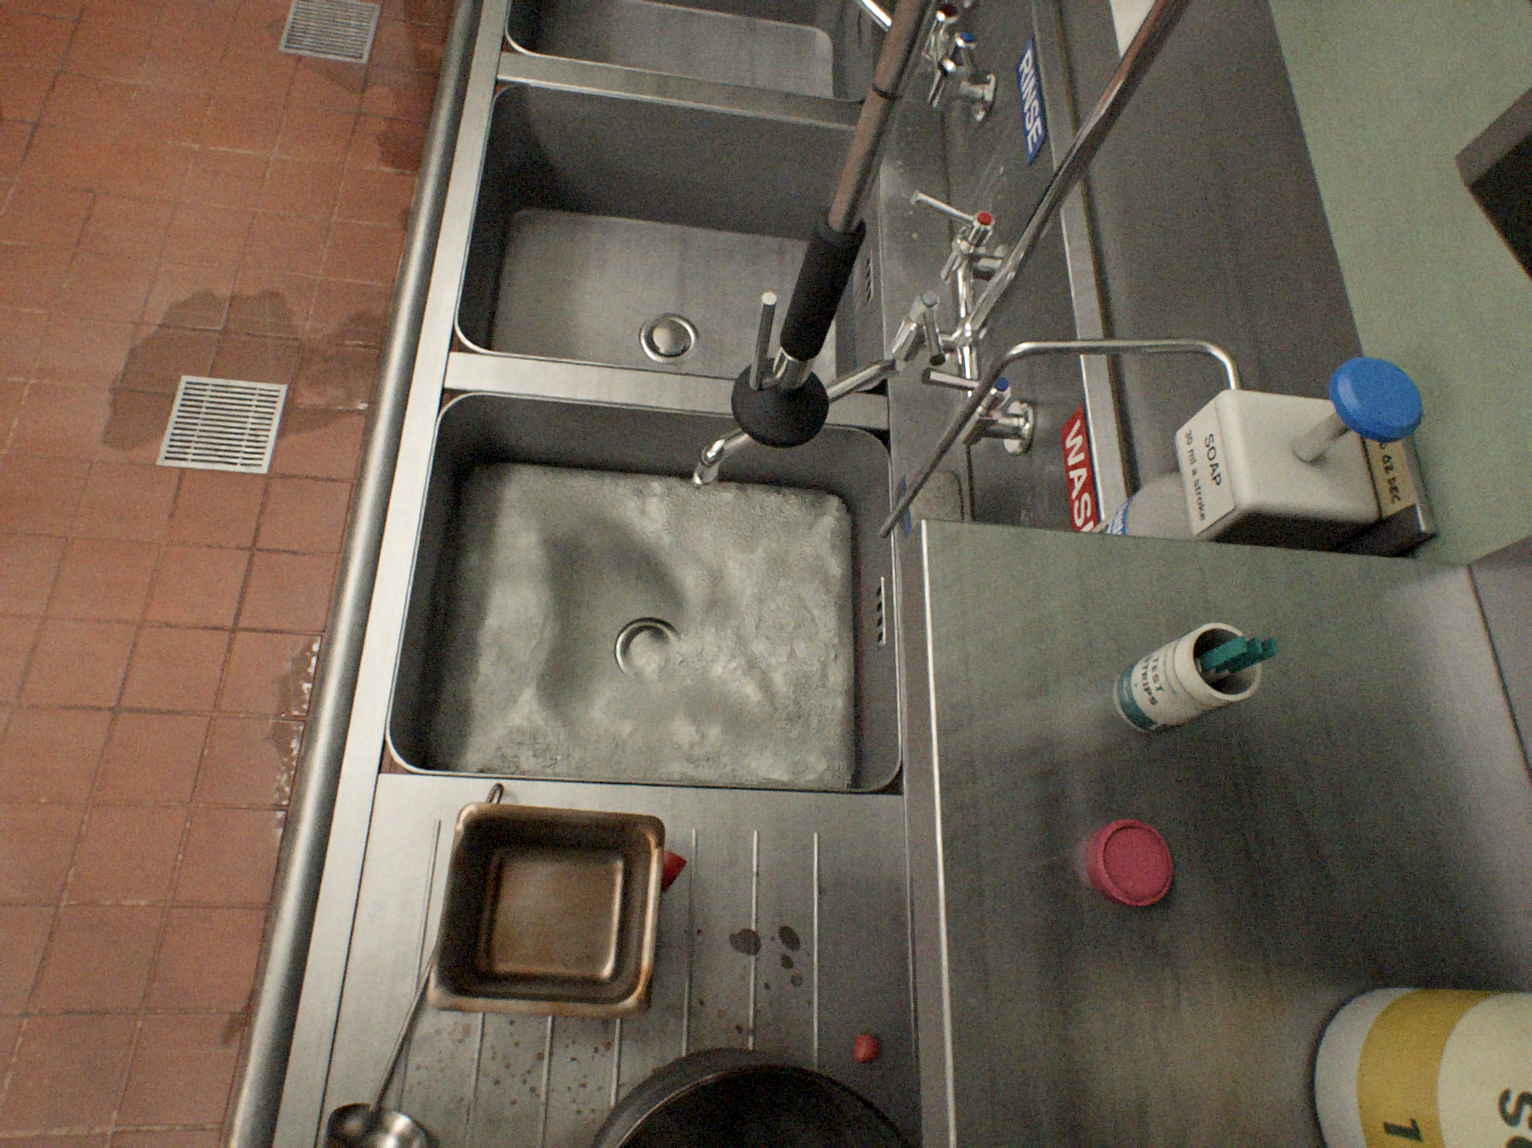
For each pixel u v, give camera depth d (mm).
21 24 2226
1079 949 387
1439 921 417
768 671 1172
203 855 1641
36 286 1986
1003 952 382
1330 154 636
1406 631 472
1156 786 419
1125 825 400
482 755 1077
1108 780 417
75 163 2112
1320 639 462
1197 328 774
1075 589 450
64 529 1810
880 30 1436
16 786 1635
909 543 464
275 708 1750
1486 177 182
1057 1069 369
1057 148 1001
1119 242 913
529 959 887
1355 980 401
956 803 402
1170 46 847
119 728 1694
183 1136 1491
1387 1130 342
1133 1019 380
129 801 1655
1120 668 438
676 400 1134
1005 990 377
